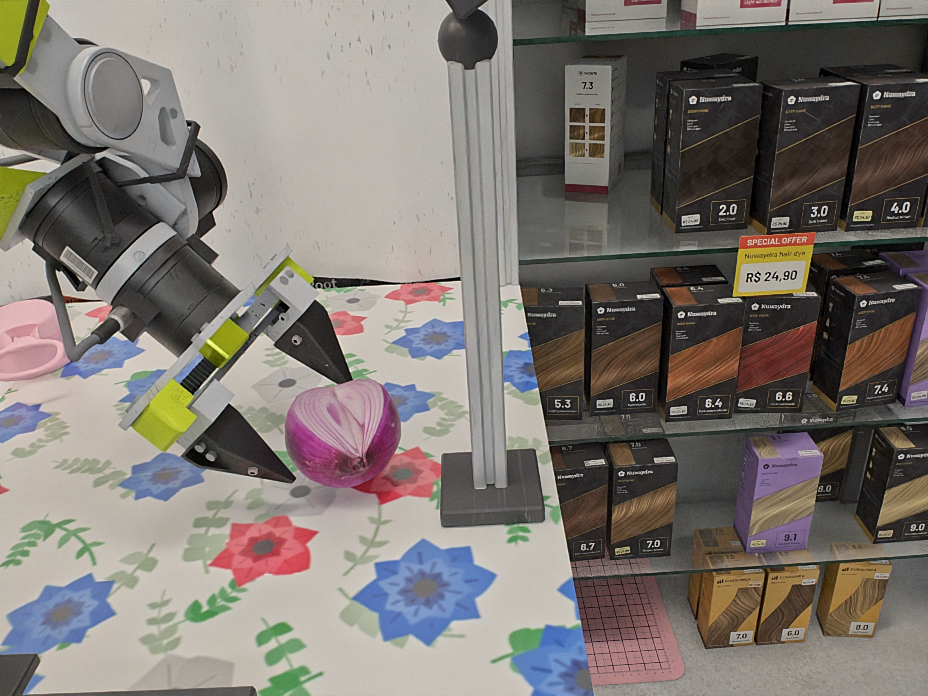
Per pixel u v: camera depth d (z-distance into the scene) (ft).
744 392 3.347
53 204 1.378
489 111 1.201
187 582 1.402
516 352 2.103
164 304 1.439
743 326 3.209
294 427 1.519
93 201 1.407
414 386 1.973
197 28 2.215
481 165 1.240
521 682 1.177
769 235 2.884
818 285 3.427
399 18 2.213
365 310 2.393
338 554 1.447
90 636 1.300
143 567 1.442
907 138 2.837
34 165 2.414
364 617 1.308
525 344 2.140
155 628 1.309
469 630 1.272
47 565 1.459
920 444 3.501
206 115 2.322
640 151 4.230
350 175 2.462
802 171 2.884
